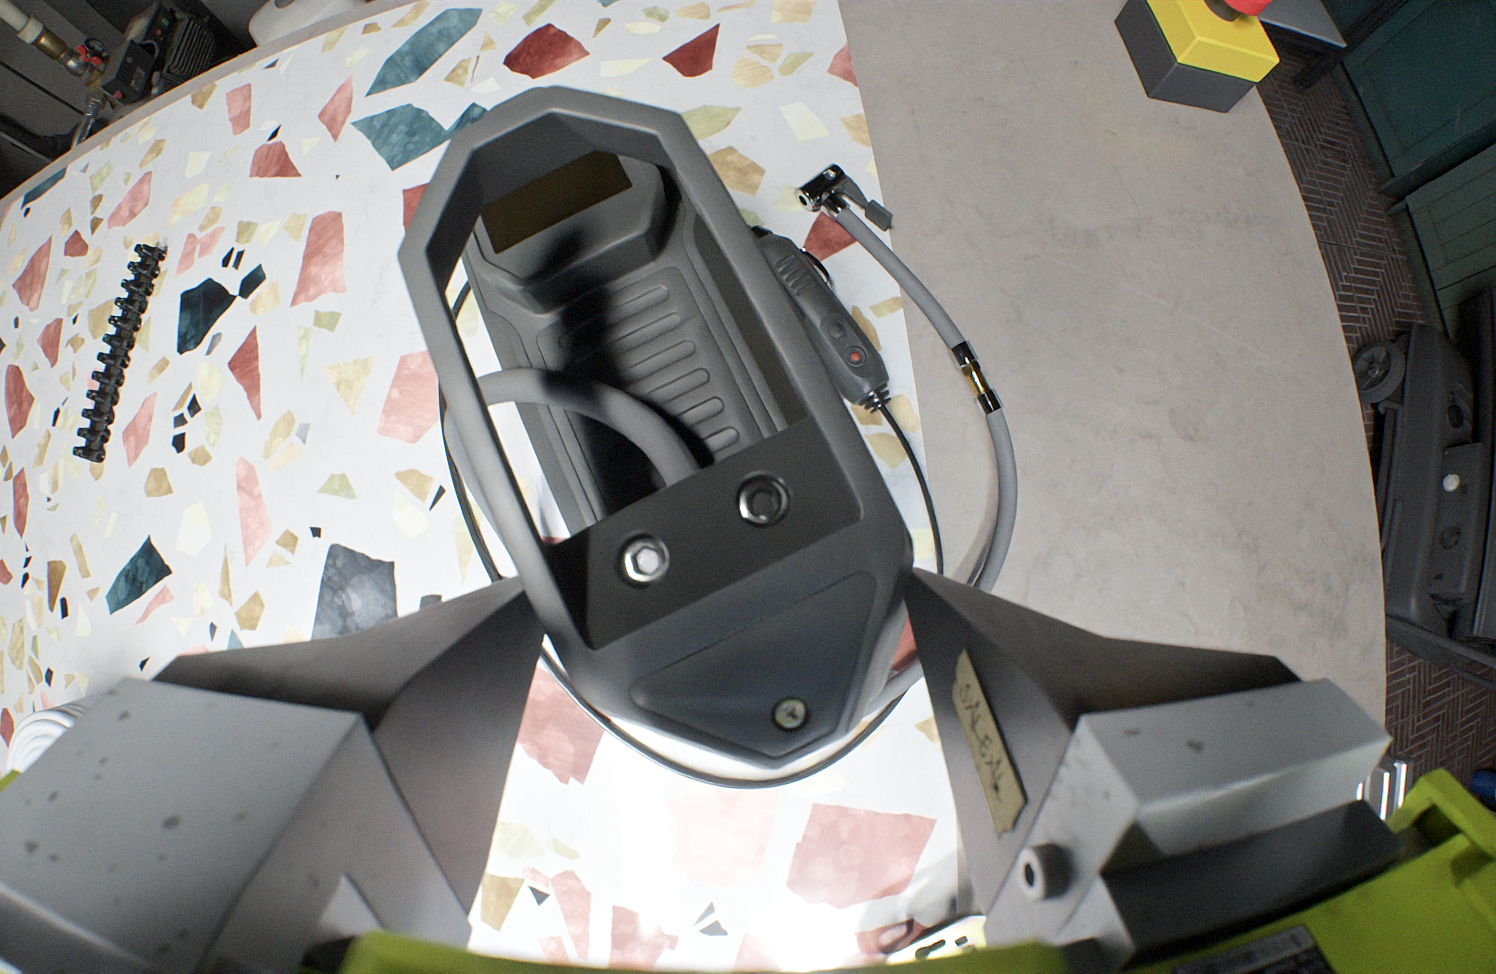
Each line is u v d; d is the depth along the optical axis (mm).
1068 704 54
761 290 83
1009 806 61
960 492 245
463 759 67
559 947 226
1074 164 259
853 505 89
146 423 242
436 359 80
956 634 83
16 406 243
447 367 80
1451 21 722
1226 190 260
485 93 257
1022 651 66
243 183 254
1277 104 1194
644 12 261
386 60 260
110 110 1064
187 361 245
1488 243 859
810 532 88
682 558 91
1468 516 750
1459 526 767
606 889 229
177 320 247
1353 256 1158
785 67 259
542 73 258
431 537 239
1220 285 255
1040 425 248
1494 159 764
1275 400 251
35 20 391
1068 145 260
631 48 259
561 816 231
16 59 689
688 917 228
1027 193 257
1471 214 886
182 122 259
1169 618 242
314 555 238
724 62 259
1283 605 243
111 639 233
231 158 255
